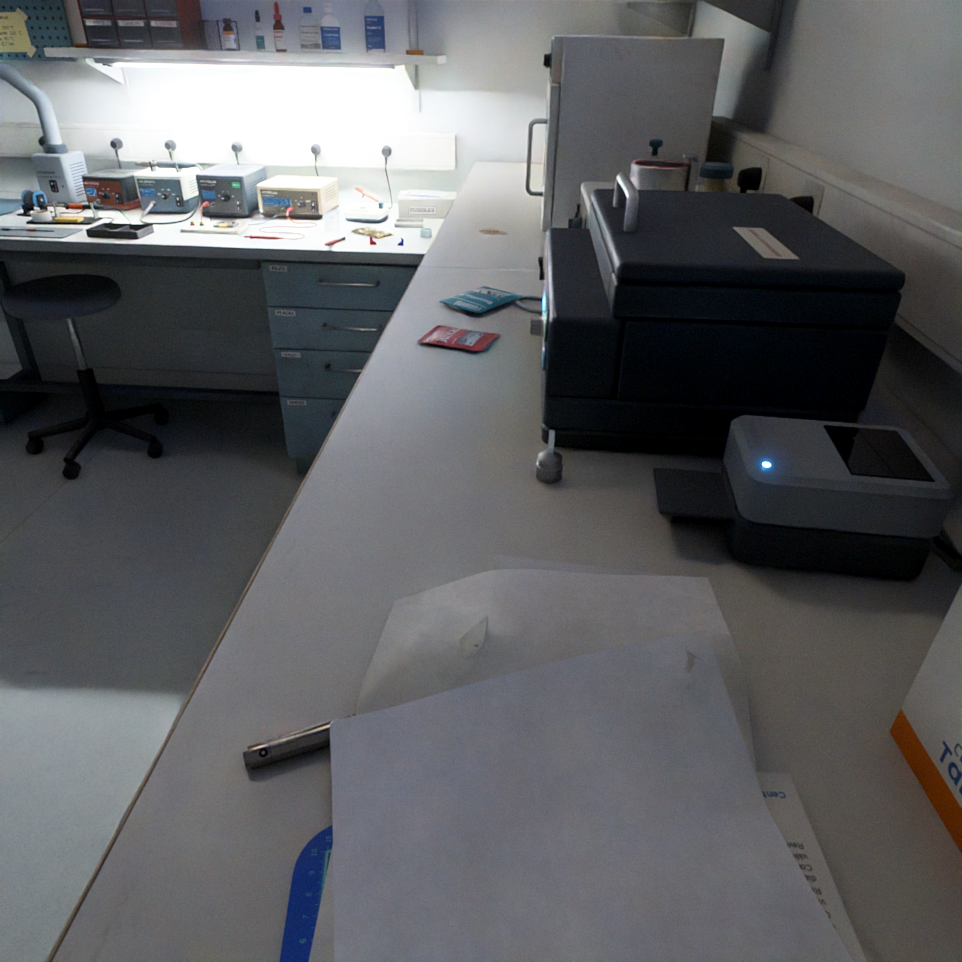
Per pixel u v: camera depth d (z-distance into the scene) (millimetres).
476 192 1874
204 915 324
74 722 1510
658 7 1999
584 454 692
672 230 700
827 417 653
